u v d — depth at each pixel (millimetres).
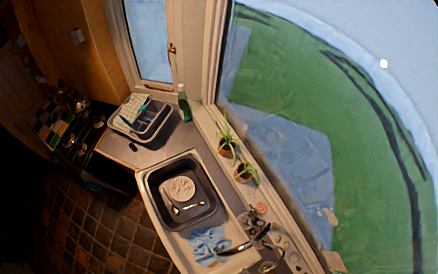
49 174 1245
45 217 885
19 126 545
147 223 1301
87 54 514
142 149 754
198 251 578
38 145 910
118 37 541
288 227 530
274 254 536
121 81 795
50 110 826
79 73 668
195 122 842
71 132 736
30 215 736
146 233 1240
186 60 629
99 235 1085
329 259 338
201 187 797
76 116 744
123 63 701
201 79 715
